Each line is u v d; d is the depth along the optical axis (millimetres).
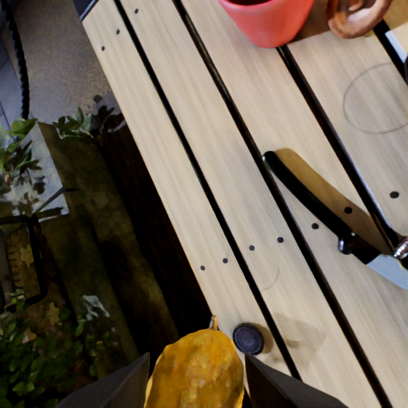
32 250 678
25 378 445
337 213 269
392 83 239
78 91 1477
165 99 369
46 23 1556
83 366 651
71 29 1462
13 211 719
